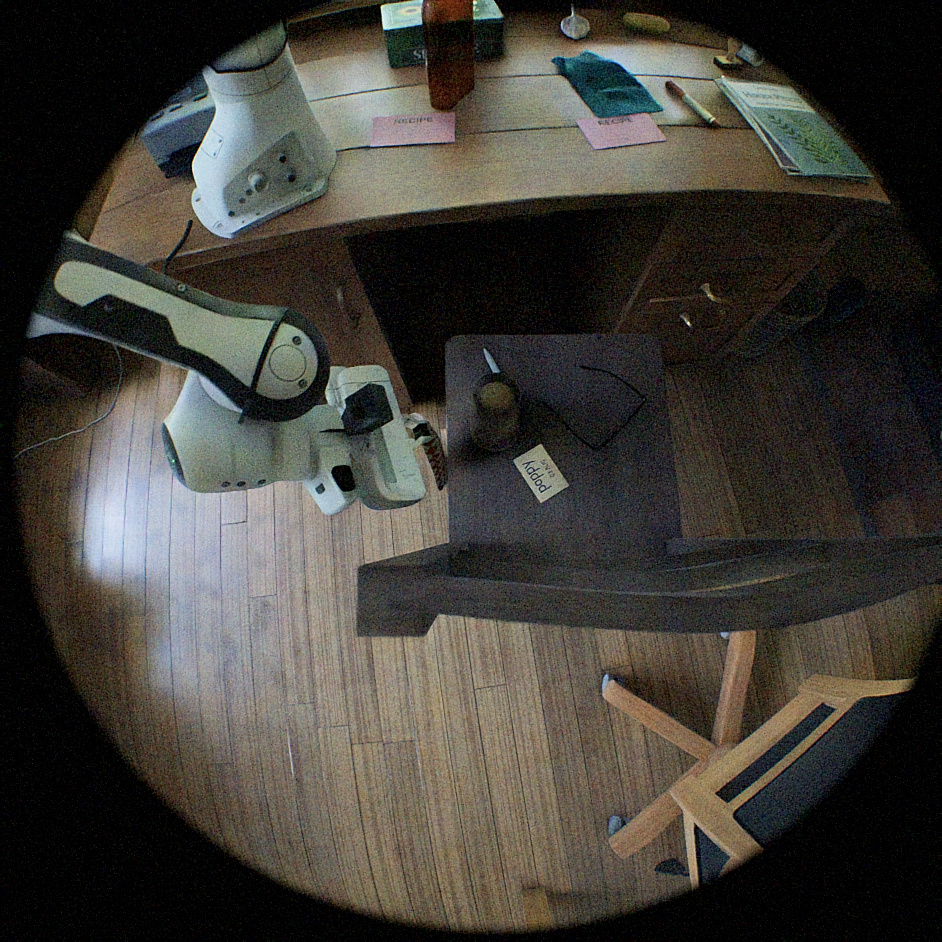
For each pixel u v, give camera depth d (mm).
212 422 386
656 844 916
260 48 367
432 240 1387
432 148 578
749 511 1173
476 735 1000
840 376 1298
